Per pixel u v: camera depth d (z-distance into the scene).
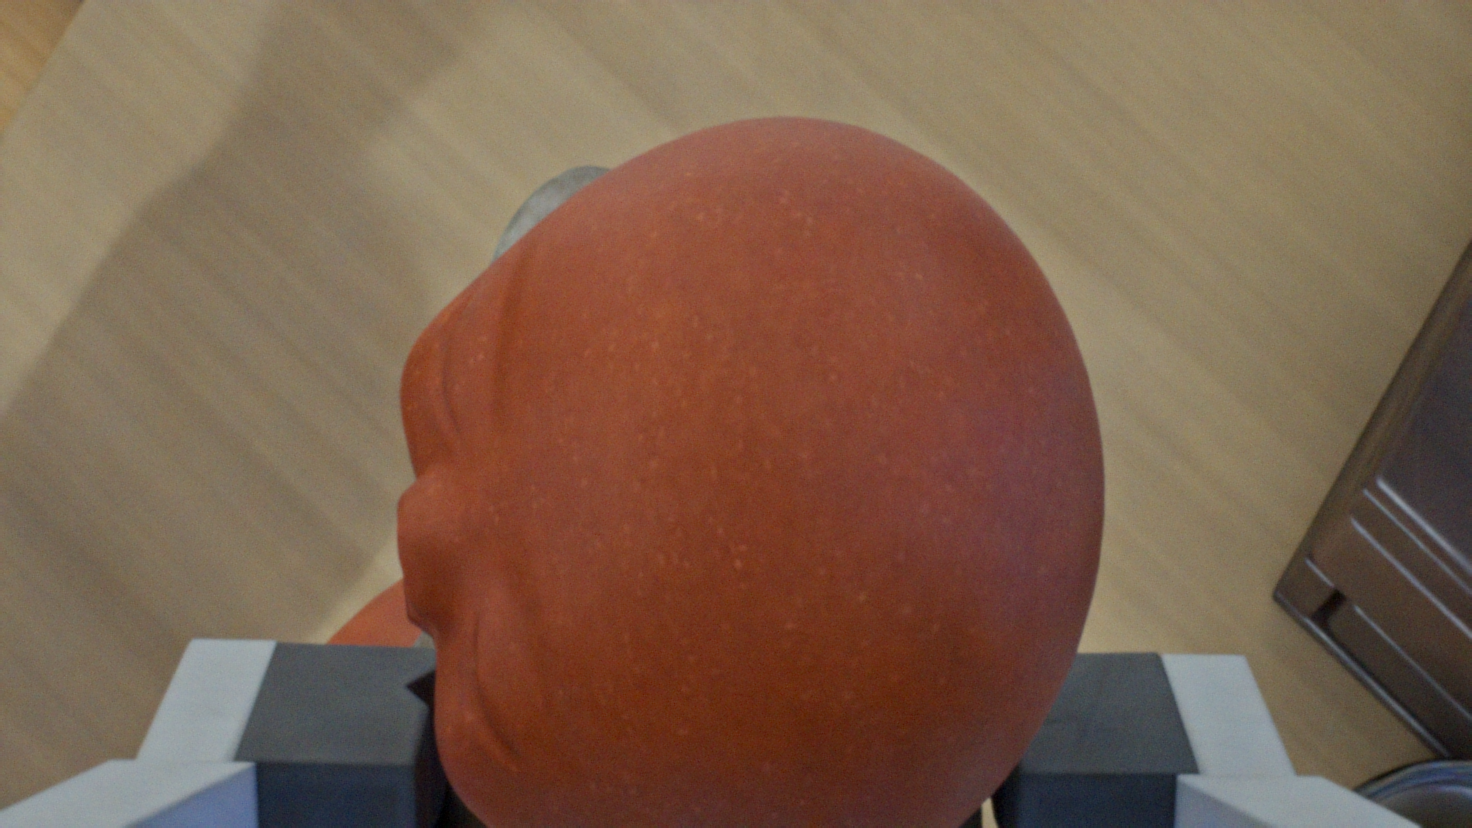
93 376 0.538
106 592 0.531
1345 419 0.534
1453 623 0.459
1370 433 0.503
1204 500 0.532
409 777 0.135
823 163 0.117
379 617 0.223
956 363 0.114
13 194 0.545
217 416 0.536
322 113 0.547
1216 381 0.536
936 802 0.118
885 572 0.111
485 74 0.548
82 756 0.525
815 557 0.111
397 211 0.543
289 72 0.549
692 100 0.547
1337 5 0.549
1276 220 0.541
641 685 0.113
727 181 0.117
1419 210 0.542
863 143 0.120
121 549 0.532
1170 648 0.527
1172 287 0.539
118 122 0.547
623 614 0.113
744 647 0.112
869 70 0.548
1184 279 0.539
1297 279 0.539
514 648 0.117
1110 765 0.136
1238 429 0.534
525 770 0.118
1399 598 0.470
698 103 0.547
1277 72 0.547
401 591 0.225
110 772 0.132
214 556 0.532
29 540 0.532
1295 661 0.526
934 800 0.118
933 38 0.549
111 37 0.550
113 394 0.537
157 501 0.534
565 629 0.114
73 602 0.530
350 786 0.135
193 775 0.132
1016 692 0.117
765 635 0.111
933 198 0.118
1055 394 0.118
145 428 0.536
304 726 0.138
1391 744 0.523
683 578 0.111
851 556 0.111
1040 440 0.116
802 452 0.111
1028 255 0.122
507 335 0.119
